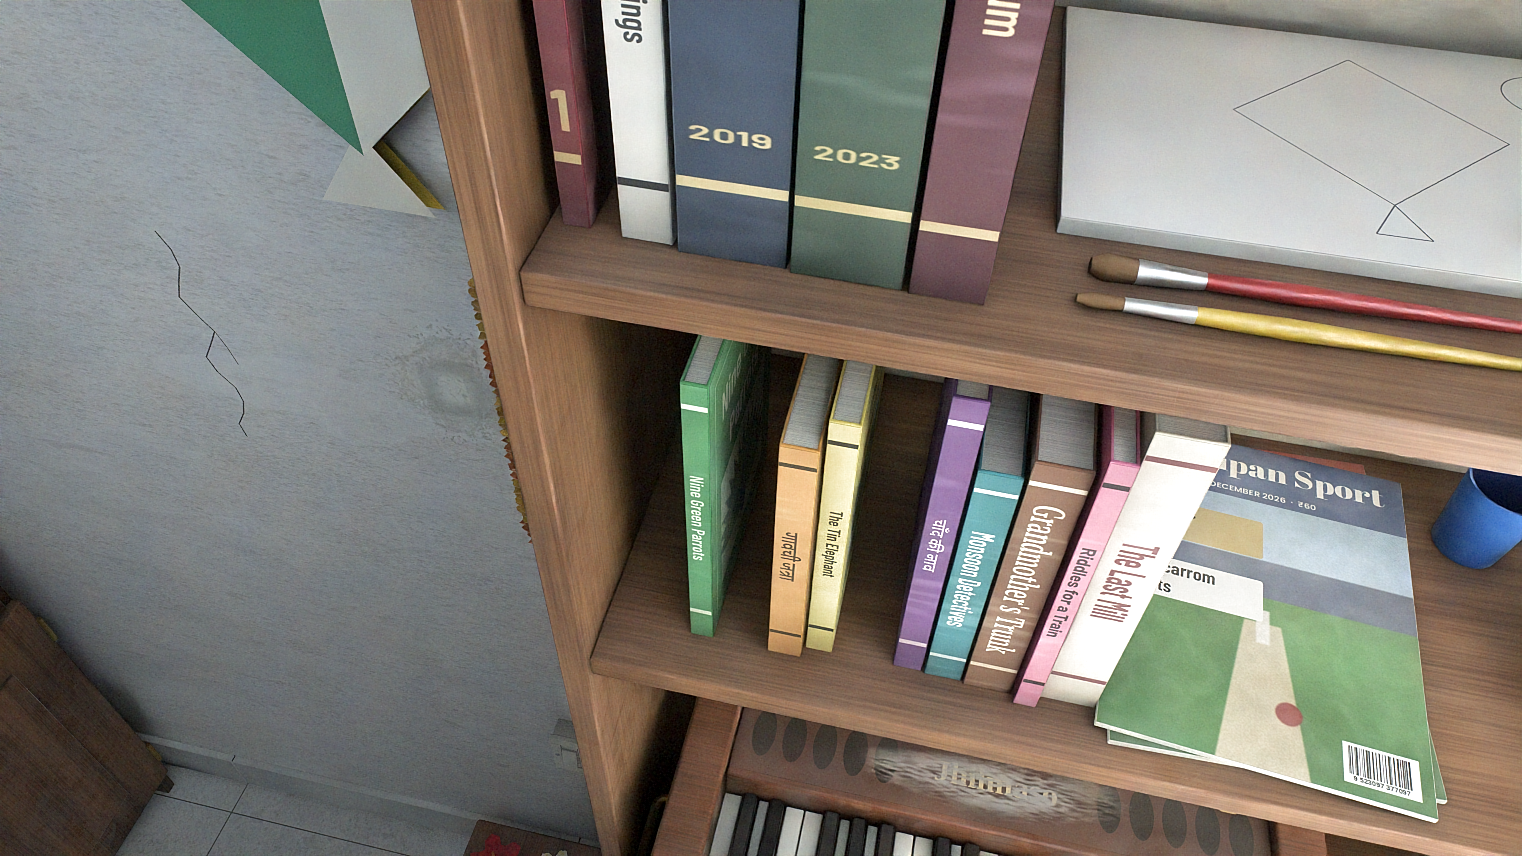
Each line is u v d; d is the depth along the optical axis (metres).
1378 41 0.570
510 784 1.616
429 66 0.362
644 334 0.643
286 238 0.872
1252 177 0.471
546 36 0.387
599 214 0.455
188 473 1.171
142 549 1.325
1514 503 0.708
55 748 1.515
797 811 0.871
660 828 0.819
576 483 0.560
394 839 1.786
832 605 0.619
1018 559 0.548
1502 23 0.551
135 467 1.186
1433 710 0.641
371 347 0.948
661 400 0.718
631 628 0.665
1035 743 0.621
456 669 1.374
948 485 0.523
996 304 0.423
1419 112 0.511
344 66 0.706
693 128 0.395
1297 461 0.761
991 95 0.357
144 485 1.210
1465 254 0.438
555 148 0.422
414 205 0.781
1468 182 0.473
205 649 1.502
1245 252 0.443
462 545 1.154
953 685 0.644
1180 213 0.452
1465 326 0.418
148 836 1.779
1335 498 0.739
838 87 0.368
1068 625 0.569
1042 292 0.428
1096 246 0.449
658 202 0.428
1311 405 0.390
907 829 0.860
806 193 0.403
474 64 0.359
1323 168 0.477
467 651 1.331
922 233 0.403
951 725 0.627
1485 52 0.563
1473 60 0.546
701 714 0.883
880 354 0.418
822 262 0.425
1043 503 0.513
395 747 1.610
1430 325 0.421
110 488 1.232
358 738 1.616
